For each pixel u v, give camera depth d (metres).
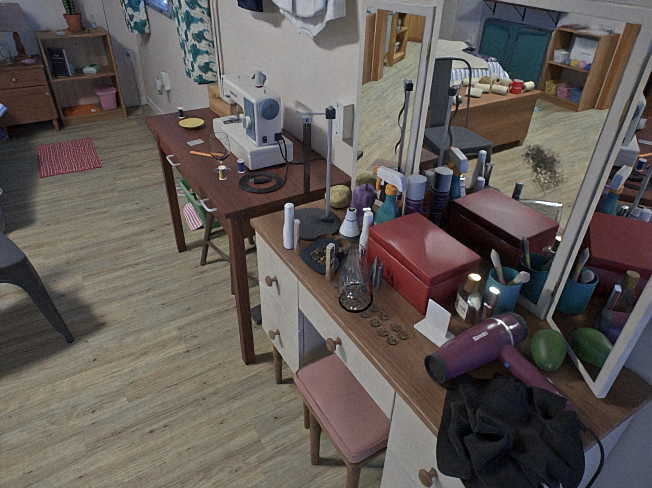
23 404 1.739
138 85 4.451
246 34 2.172
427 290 1.052
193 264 2.470
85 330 2.057
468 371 0.930
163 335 2.045
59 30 3.769
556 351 0.936
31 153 3.558
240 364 1.923
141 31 3.657
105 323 2.096
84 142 3.729
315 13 1.458
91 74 3.958
